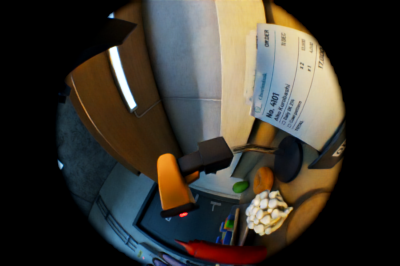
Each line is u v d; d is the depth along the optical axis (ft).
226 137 0.926
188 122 1.203
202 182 3.208
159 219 2.942
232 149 0.621
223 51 0.429
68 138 1.461
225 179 2.227
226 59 0.460
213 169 0.563
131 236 1.633
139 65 0.632
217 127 1.092
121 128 0.625
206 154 0.542
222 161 0.518
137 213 2.833
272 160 0.747
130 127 0.718
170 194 0.359
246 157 1.180
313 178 0.182
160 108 1.081
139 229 2.127
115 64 0.389
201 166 0.528
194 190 3.960
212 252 0.222
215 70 0.666
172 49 0.617
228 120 0.779
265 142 0.888
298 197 0.231
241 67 0.462
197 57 0.628
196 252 0.226
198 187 4.080
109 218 1.959
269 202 0.308
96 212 1.758
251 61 0.270
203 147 0.583
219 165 0.544
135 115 0.754
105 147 1.106
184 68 0.730
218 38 0.468
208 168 0.530
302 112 0.174
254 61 0.262
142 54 0.607
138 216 2.701
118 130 0.597
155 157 1.110
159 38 0.545
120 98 0.563
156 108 1.015
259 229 0.230
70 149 1.557
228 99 0.650
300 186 0.258
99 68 0.296
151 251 1.168
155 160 1.113
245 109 0.652
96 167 3.439
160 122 1.128
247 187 1.205
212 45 0.523
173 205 0.318
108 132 0.504
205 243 0.302
